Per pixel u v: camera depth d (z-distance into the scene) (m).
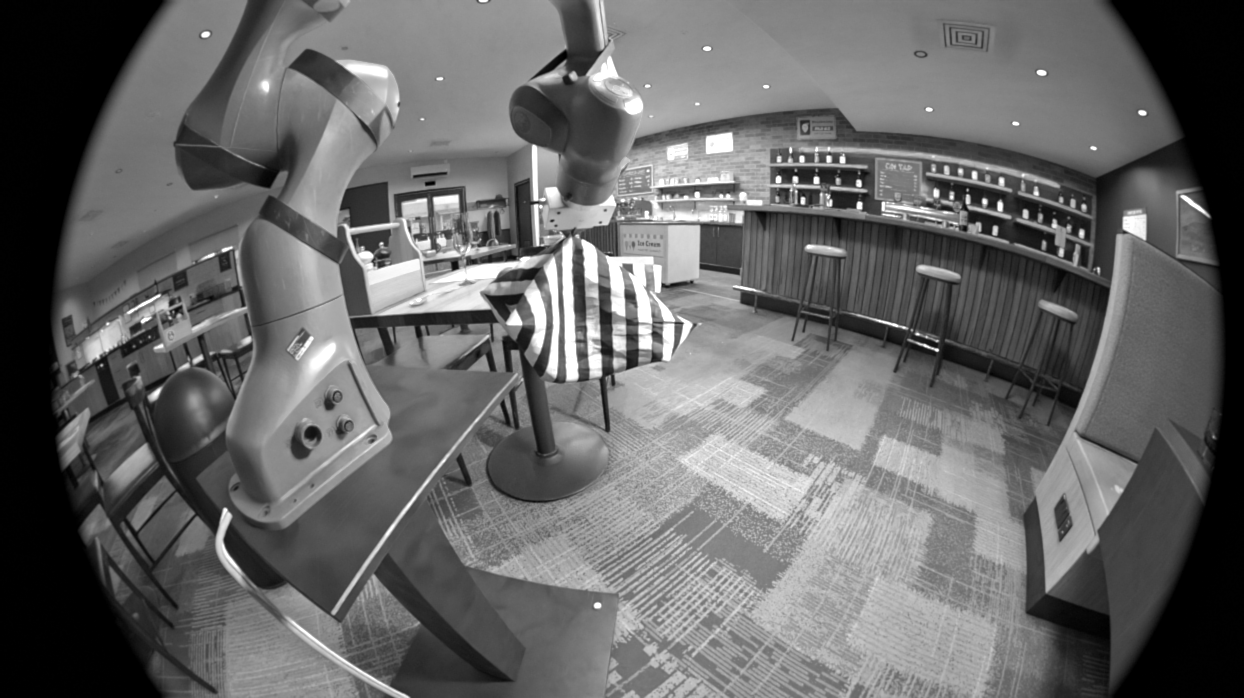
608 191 0.443
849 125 3.731
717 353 2.314
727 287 4.507
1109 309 0.295
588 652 0.577
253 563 0.407
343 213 3.803
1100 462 0.272
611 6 1.903
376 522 0.172
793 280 3.096
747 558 0.841
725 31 2.266
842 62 1.902
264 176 0.143
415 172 6.290
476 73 2.864
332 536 0.148
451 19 1.649
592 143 0.346
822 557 0.796
